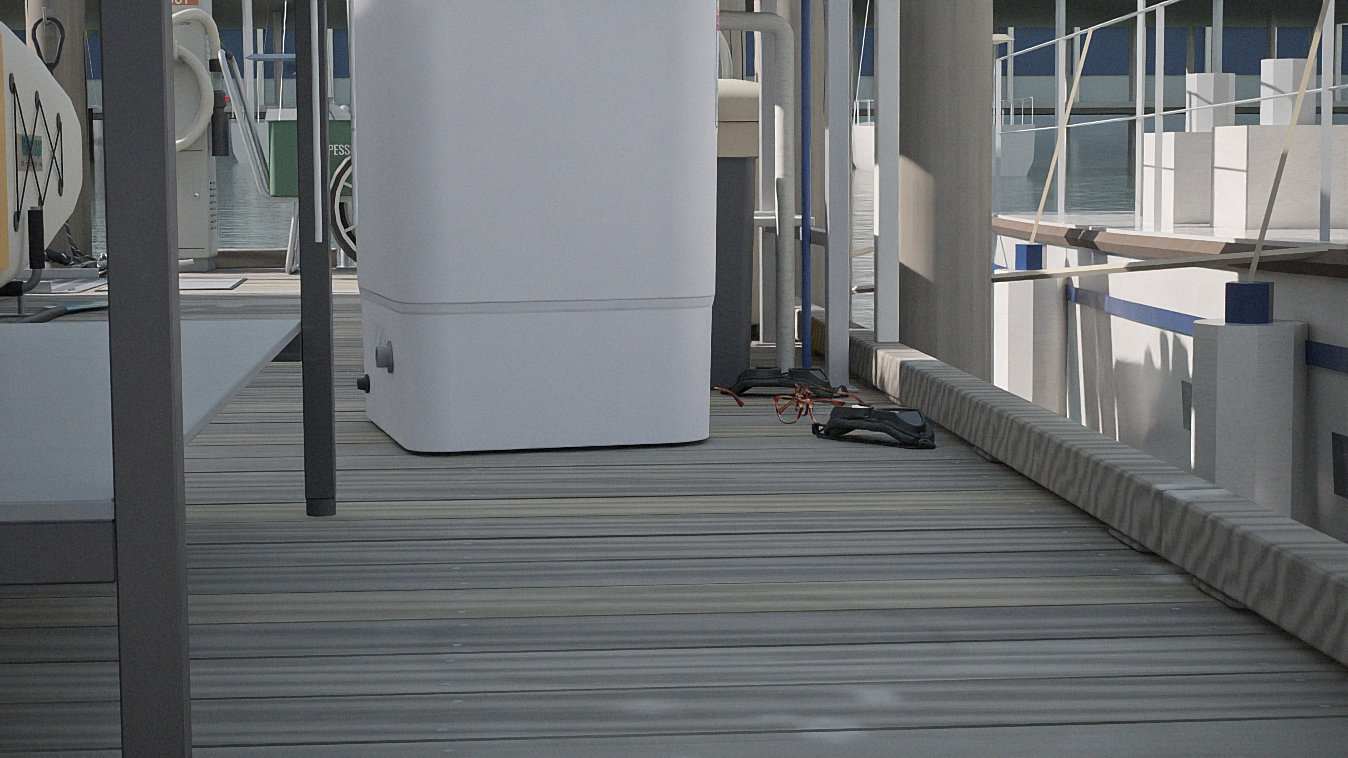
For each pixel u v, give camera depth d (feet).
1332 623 5.910
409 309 10.394
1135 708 5.595
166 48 4.047
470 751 5.232
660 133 10.517
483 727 5.452
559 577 7.432
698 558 7.784
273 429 11.599
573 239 10.463
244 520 8.642
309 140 8.591
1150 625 6.589
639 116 10.483
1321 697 5.693
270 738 5.360
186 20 27.675
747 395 13.102
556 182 10.414
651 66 10.472
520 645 6.377
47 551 4.094
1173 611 6.789
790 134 13.732
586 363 10.560
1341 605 5.844
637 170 10.508
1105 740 5.291
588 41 10.383
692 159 10.590
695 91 10.566
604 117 10.440
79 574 4.103
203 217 28.244
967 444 10.780
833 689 5.819
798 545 8.011
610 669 6.070
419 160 10.275
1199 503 7.131
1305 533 6.550
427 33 10.203
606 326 10.564
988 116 14.312
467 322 10.391
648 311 10.609
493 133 10.314
